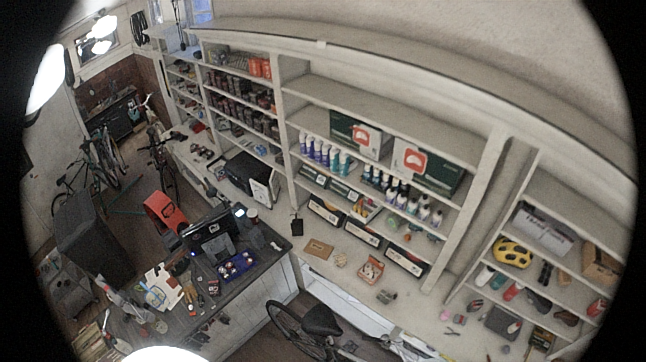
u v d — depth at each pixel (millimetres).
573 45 669
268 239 2073
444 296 1792
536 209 1019
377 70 1136
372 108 1430
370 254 1928
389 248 2014
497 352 1392
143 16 3274
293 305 2603
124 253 2681
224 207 2430
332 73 1686
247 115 2159
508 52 926
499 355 1371
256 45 1574
